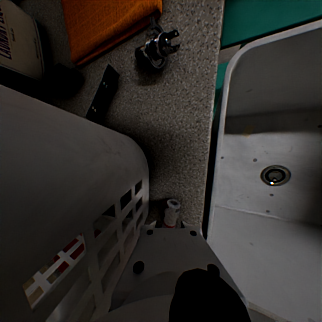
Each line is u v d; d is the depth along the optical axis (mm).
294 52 141
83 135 84
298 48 135
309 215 367
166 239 82
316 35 120
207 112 152
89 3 179
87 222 74
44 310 53
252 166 405
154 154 200
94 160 83
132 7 151
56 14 229
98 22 178
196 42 141
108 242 232
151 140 197
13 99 56
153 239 82
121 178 114
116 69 197
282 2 209
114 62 196
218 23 129
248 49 137
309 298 205
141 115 195
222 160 442
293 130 343
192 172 178
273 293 213
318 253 283
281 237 329
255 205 426
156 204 222
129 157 140
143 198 188
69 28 205
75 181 65
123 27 161
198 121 159
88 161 77
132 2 150
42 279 177
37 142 53
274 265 259
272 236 333
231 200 459
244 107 324
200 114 156
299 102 284
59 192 56
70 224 62
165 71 163
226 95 154
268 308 195
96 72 217
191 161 175
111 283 109
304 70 172
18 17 216
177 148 180
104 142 104
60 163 59
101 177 86
